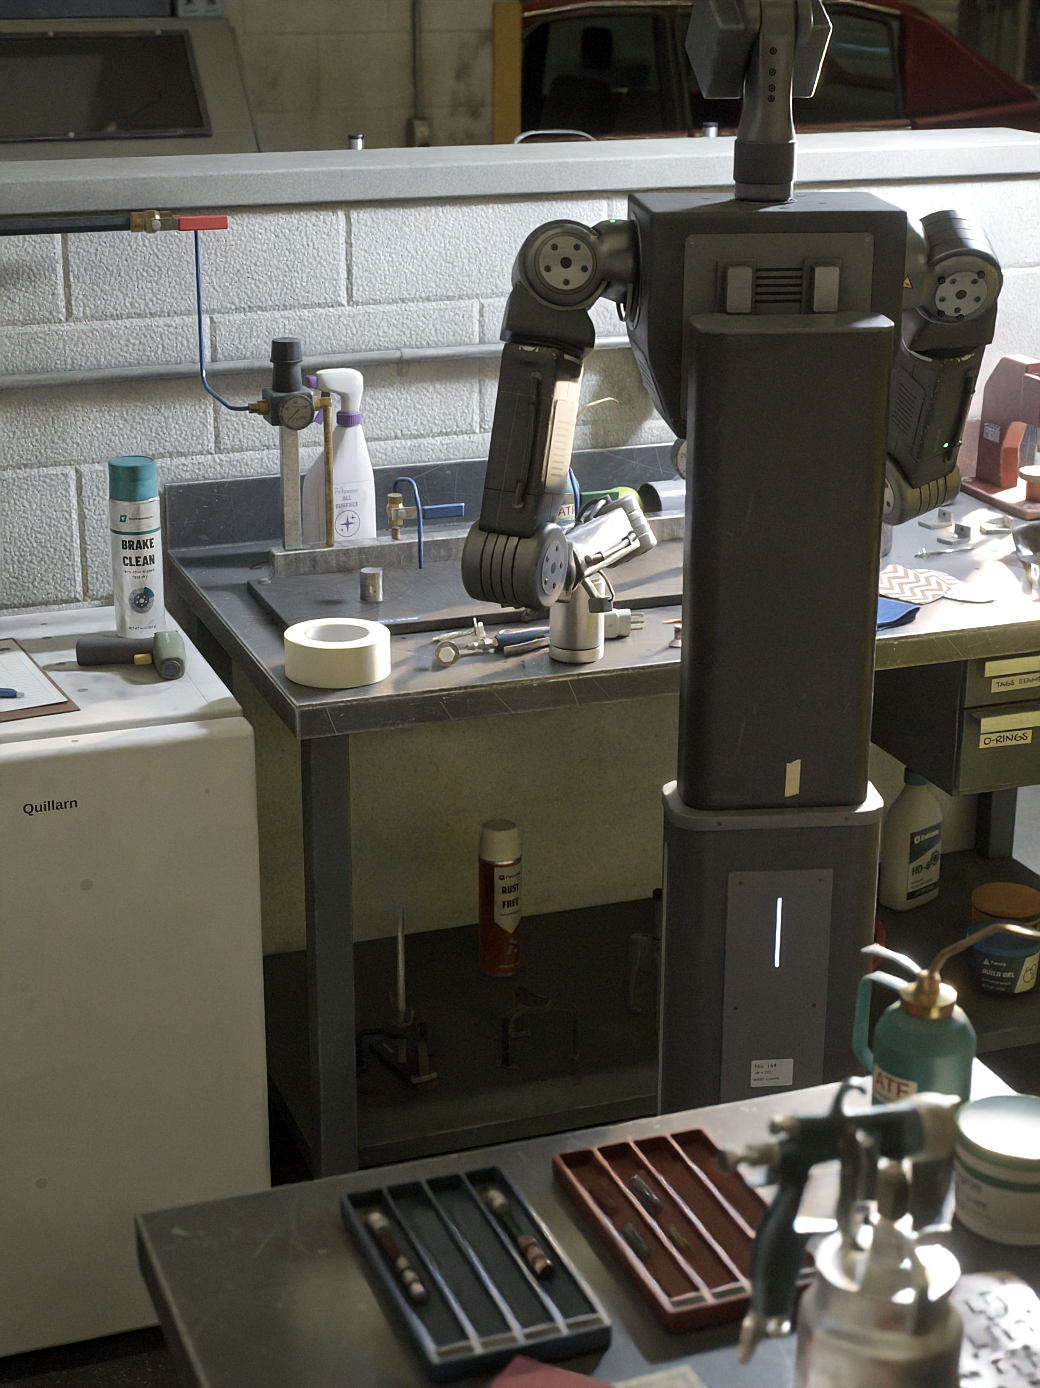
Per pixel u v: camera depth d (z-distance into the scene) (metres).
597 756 3.739
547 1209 1.689
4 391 3.225
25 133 5.208
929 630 3.021
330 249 3.323
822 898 2.444
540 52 9.780
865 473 2.313
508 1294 1.580
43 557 3.318
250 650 2.934
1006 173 3.653
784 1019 2.487
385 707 2.778
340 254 3.331
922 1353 1.315
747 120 2.378
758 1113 1.823
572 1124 3.167
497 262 3.417
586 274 2.388
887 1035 1.767
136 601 3.041
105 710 2.805
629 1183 1.716
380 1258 1.597
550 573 2.434
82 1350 3.002
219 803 2.780
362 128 6.401
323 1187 1.717
